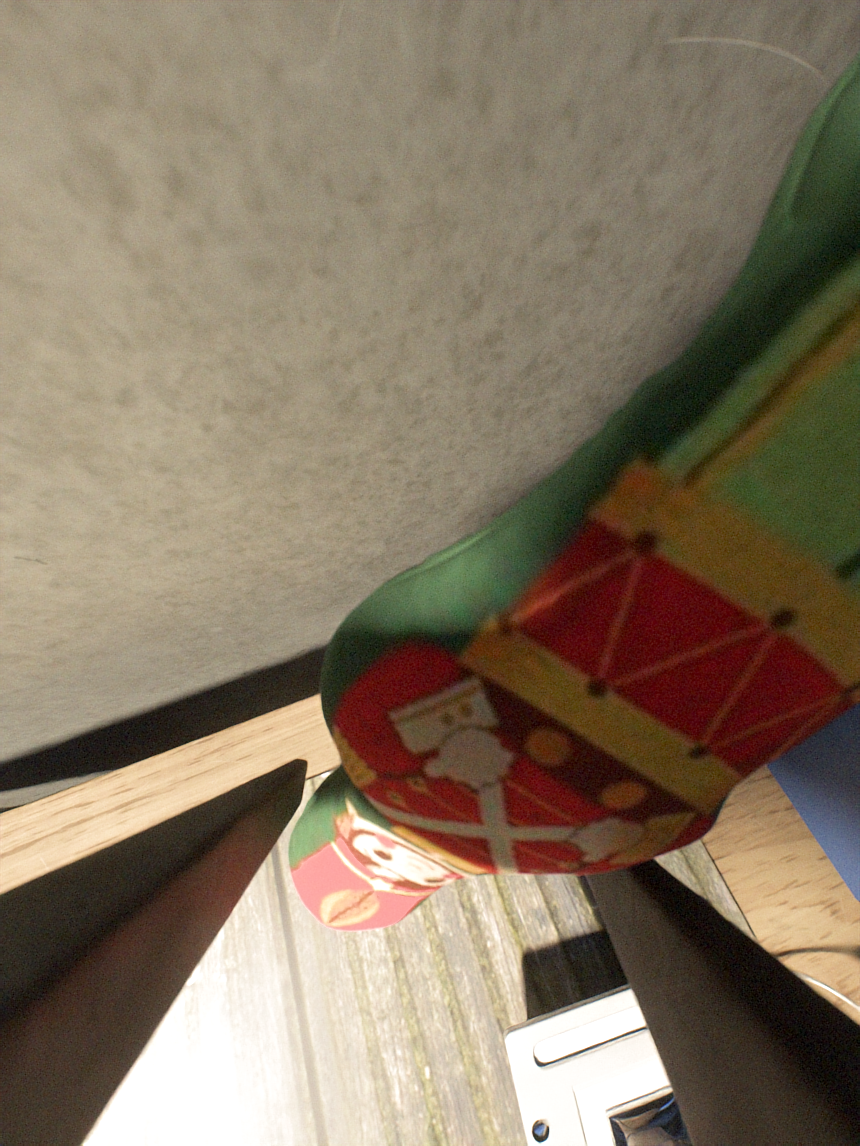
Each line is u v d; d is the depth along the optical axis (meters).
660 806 0.055
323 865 0.089
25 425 0.087
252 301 0.081
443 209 0.080
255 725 0.189
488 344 0.111
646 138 0.082
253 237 0.073
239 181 0.066
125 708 0.253
